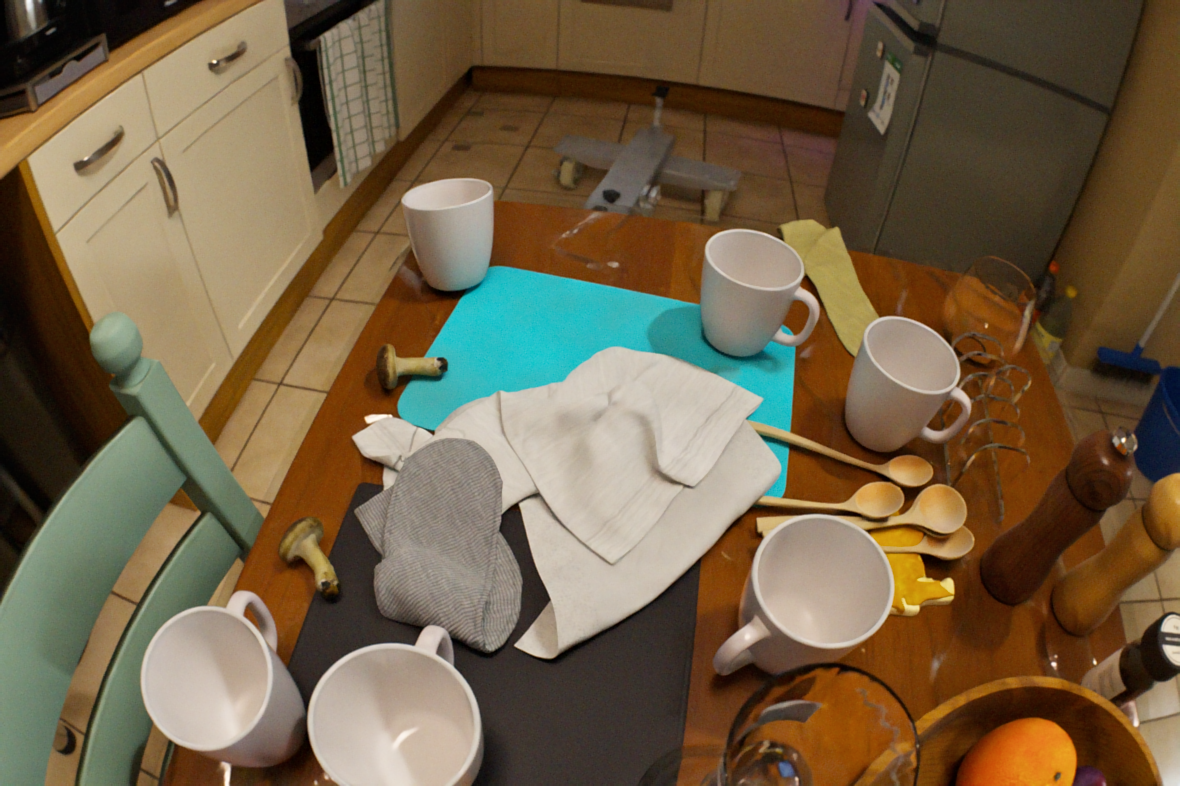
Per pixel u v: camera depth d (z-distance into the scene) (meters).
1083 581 0.372
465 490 0.443
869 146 1.679
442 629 0.322
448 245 0.567
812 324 0.529
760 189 2.293
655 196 1.768
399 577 0.385
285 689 0.288
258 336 1.534
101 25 0.785
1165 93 1.061
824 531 0.369
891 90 1.485
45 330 0.892
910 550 0.432
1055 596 0.400
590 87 2.753
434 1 2.097
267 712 0.263
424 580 0.383
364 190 2.016
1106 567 0.350
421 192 0.603
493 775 0.325
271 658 0.282
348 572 0.412
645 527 0.445
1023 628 0.392
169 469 0.430
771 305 0.515
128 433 0.386
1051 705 0.297
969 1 1.196
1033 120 1.362
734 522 0.461
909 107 1.441
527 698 0.362
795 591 0.406
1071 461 0.337
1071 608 0.377
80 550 0.342
